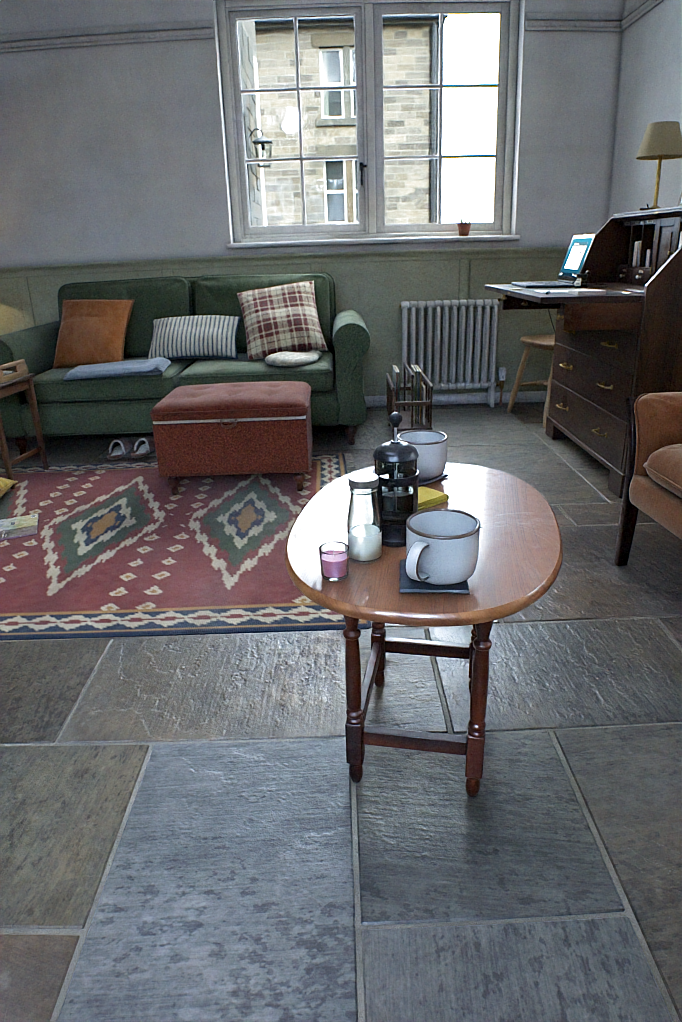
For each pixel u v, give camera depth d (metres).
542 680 1.484
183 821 1.137
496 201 3.835
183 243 3.785
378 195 3.816
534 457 3.059
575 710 1.382
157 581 1.987
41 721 1.397
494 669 1.531
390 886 1.005
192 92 3.490
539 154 3.630
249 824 1.128
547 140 3.603
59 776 1.242
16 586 1.980
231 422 2.560
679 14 2.814
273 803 1.172
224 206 3.714
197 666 1.578
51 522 2.463
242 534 2.304
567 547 2.137
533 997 0.836
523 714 1.377
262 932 0.938
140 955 0.907
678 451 1.679
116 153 3.597
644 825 1.092
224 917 0.962
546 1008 0.822
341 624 1.729
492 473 1.373
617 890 0.983
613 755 1.252
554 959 0.883
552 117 3.559
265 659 1.599
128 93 3.485
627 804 1.137
